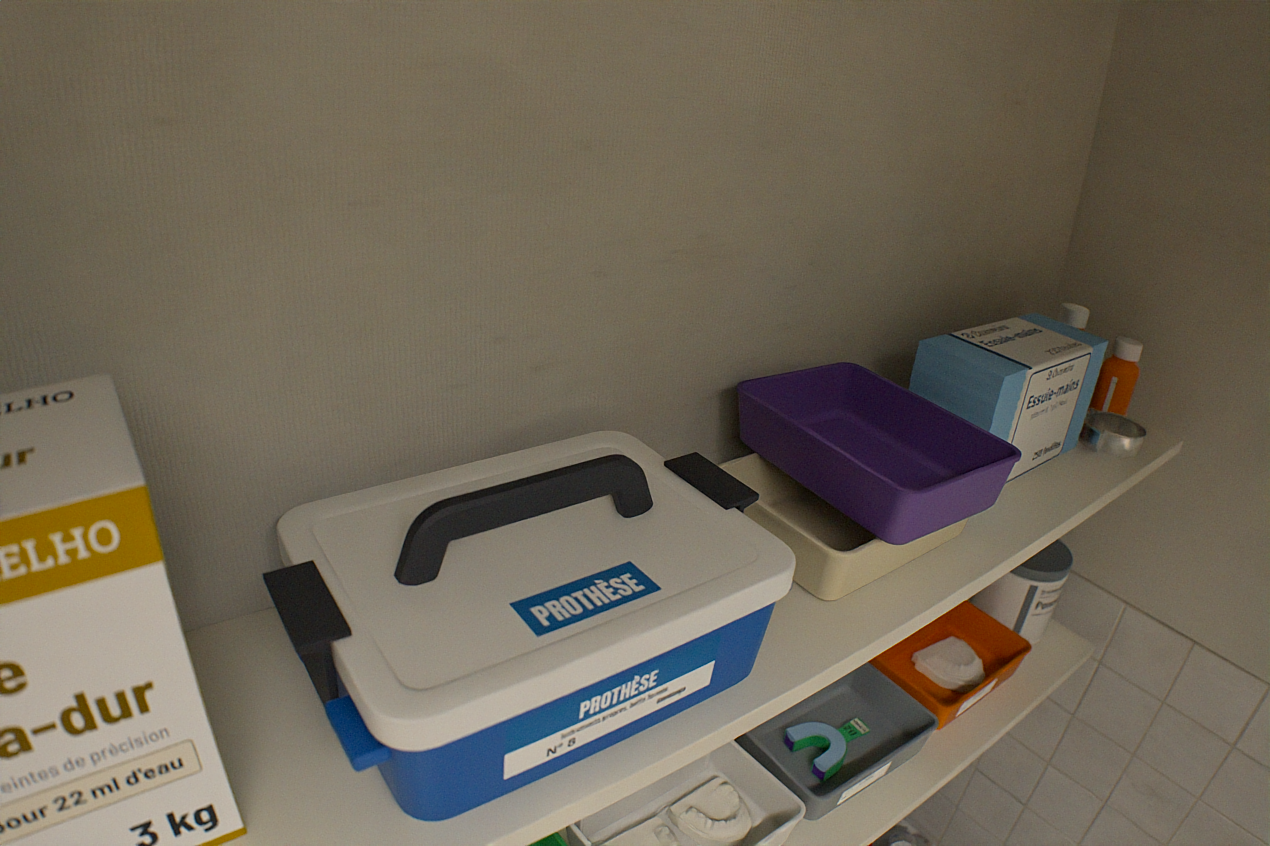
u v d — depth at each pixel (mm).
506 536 470
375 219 469
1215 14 790
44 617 263
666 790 790
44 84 336
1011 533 680
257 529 499
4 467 270
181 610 486
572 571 445
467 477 524
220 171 405
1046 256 982
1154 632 987
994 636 1003
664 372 658
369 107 439
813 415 730
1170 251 897
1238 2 767
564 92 508
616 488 481
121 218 382
